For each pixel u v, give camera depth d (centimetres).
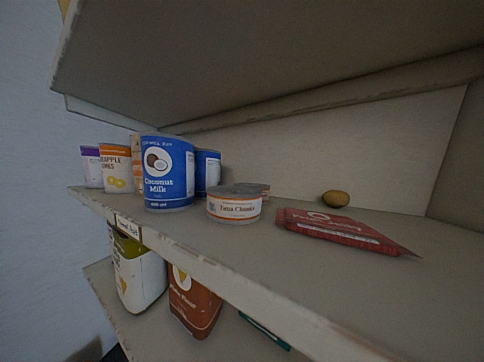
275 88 22.9
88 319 36.7
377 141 20.4
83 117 31.6
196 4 11.9
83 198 22.0
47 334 30.1
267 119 28.4
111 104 31.6
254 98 26.2
